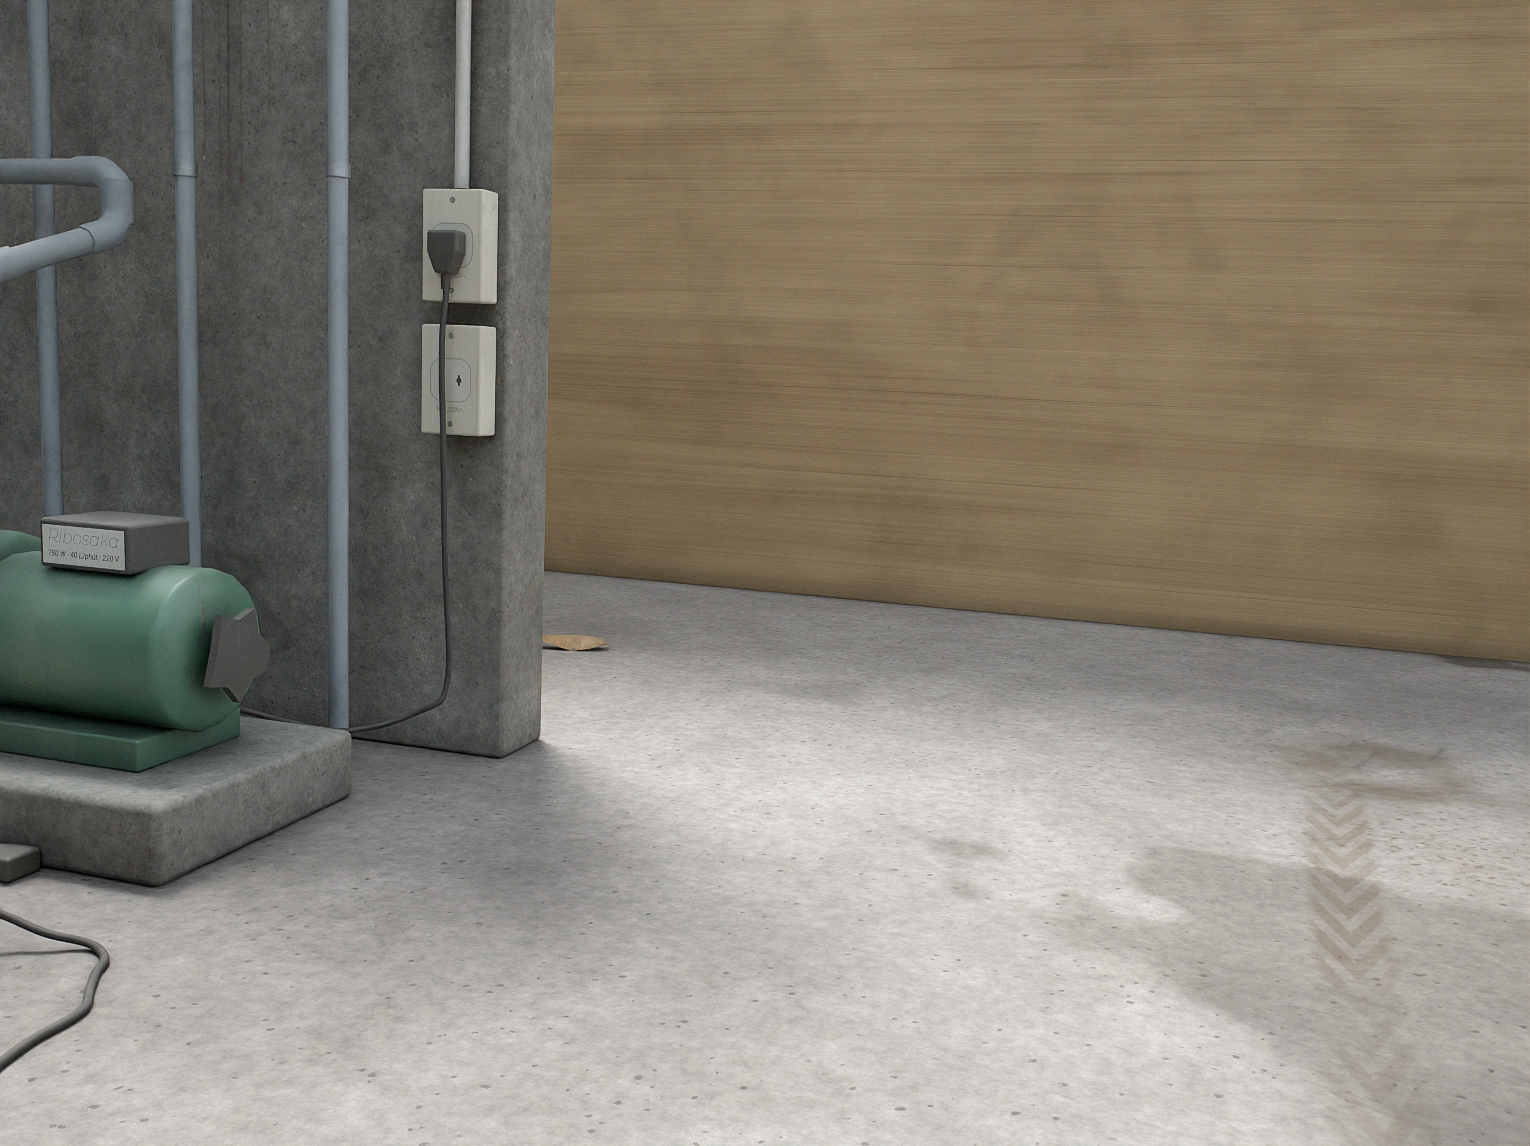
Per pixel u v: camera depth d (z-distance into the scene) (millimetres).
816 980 1041
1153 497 2580
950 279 2638
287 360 1584
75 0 1605
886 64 2621
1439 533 2445
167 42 1577
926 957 1091
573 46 2799
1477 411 2402
